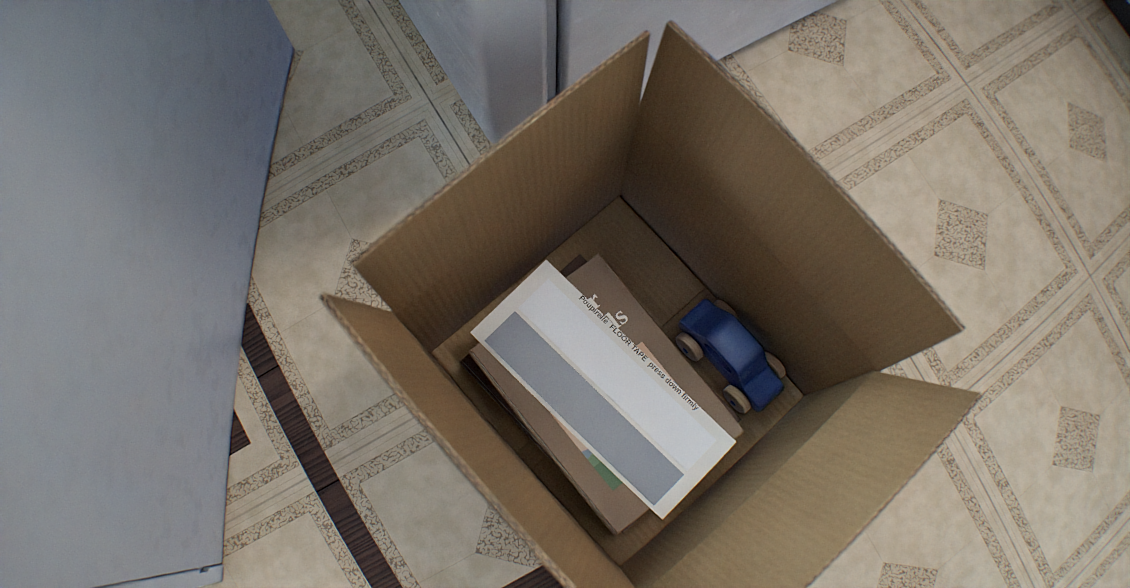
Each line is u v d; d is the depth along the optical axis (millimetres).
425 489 782
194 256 686
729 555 534
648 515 767
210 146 701
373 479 784
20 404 416
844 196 501
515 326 743
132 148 553
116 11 496
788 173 538
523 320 745
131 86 538
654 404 724
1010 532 758
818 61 906
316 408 803
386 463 788
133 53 533
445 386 580
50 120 434
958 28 924
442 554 765
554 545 479
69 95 453
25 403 422
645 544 759
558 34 649
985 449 784
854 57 908
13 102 389
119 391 552
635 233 841
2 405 395
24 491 414
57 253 459
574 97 535
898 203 859
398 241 516
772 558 496
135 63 539
